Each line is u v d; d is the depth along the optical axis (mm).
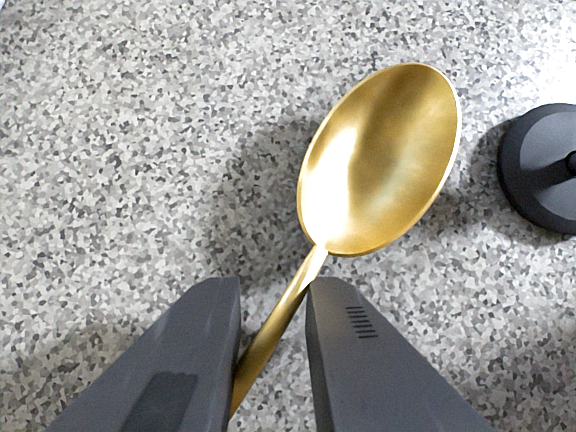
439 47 137
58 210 122
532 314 122
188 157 126
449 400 62
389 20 138
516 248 126
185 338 75
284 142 129
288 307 94
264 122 130
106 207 122
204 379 64
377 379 66
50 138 126
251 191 125
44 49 131
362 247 107
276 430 113
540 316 122
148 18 134
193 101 130
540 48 139
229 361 80
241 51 134
